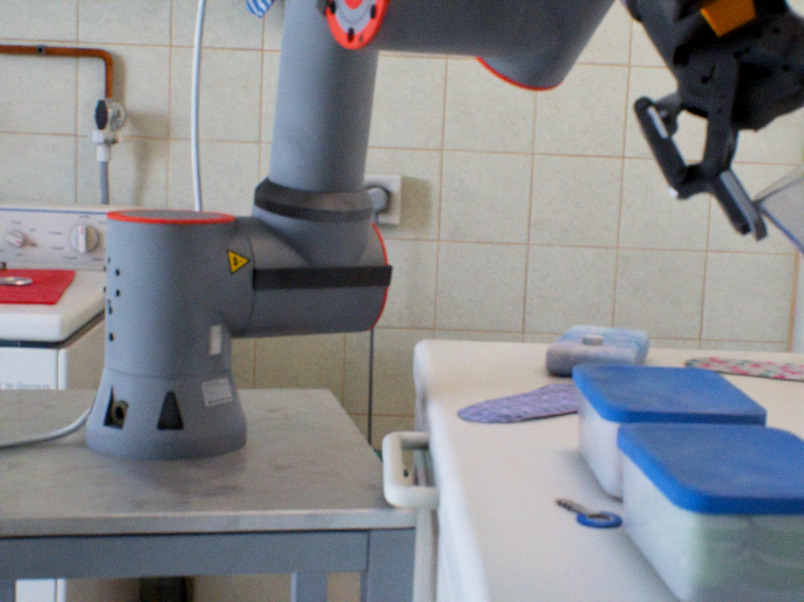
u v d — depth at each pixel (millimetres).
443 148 2301
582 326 1555
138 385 1226
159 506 1080
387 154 2299
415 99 2287
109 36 2261
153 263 1210
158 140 2287
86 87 2272
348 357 2346
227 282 1237
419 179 2306
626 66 2288
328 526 1090
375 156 2299
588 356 1409
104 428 1233
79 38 2261
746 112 757
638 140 2305
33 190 2294
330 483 1166
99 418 1242
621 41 2282
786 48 754
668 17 734
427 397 1327
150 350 1221
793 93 753
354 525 1094
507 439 1141
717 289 2344
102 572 1061
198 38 1286
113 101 2270
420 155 2301
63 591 1728
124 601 2184
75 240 2152
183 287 1216
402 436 1224
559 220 2321
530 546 861
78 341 1755
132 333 1223
